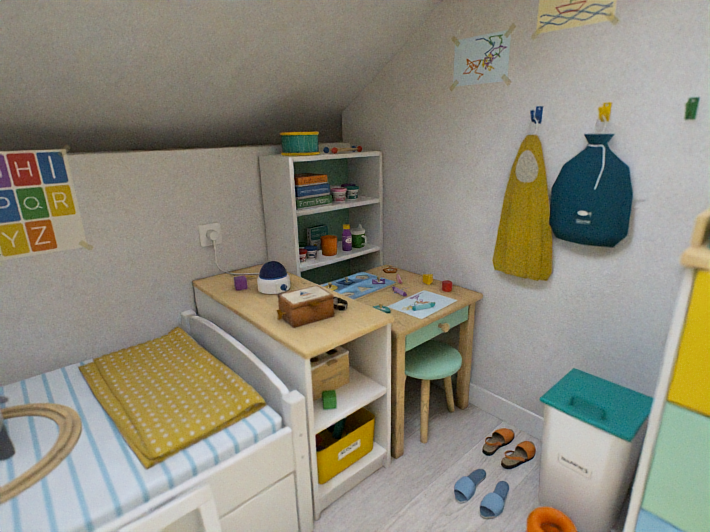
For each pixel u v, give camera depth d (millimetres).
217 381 1171
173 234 1501
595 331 1293
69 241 1295
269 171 1604
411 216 1757
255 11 1170
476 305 1608
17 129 1265
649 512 842
